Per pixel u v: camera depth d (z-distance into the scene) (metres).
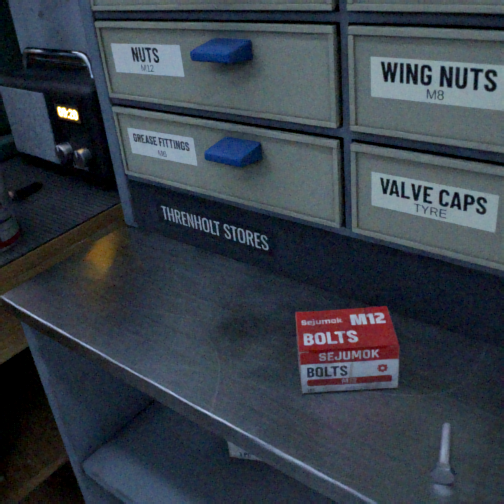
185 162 0.615
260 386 0.466
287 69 0.484
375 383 0.445
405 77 0.421
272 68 0.493
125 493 0.696
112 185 0.847
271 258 0.600
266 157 0.540
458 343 0.482
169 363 0.503
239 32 0.499
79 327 0.563
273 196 0.556
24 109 0.889
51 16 1.106
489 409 0.417
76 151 0.806
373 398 0.441
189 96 0.570
